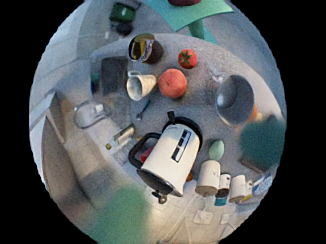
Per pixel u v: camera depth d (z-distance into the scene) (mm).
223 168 260
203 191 205
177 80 185
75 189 134
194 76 214
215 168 242
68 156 278
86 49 706
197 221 167
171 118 275
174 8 136
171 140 219
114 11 451
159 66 261
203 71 192
